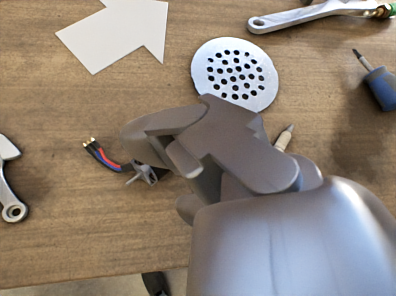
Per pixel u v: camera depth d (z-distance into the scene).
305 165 0.052
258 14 0.342
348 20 0.370
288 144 0.280
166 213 0.232
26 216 0.212
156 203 0.234
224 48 0.301
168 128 0.088
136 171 0.229
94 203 0.225
